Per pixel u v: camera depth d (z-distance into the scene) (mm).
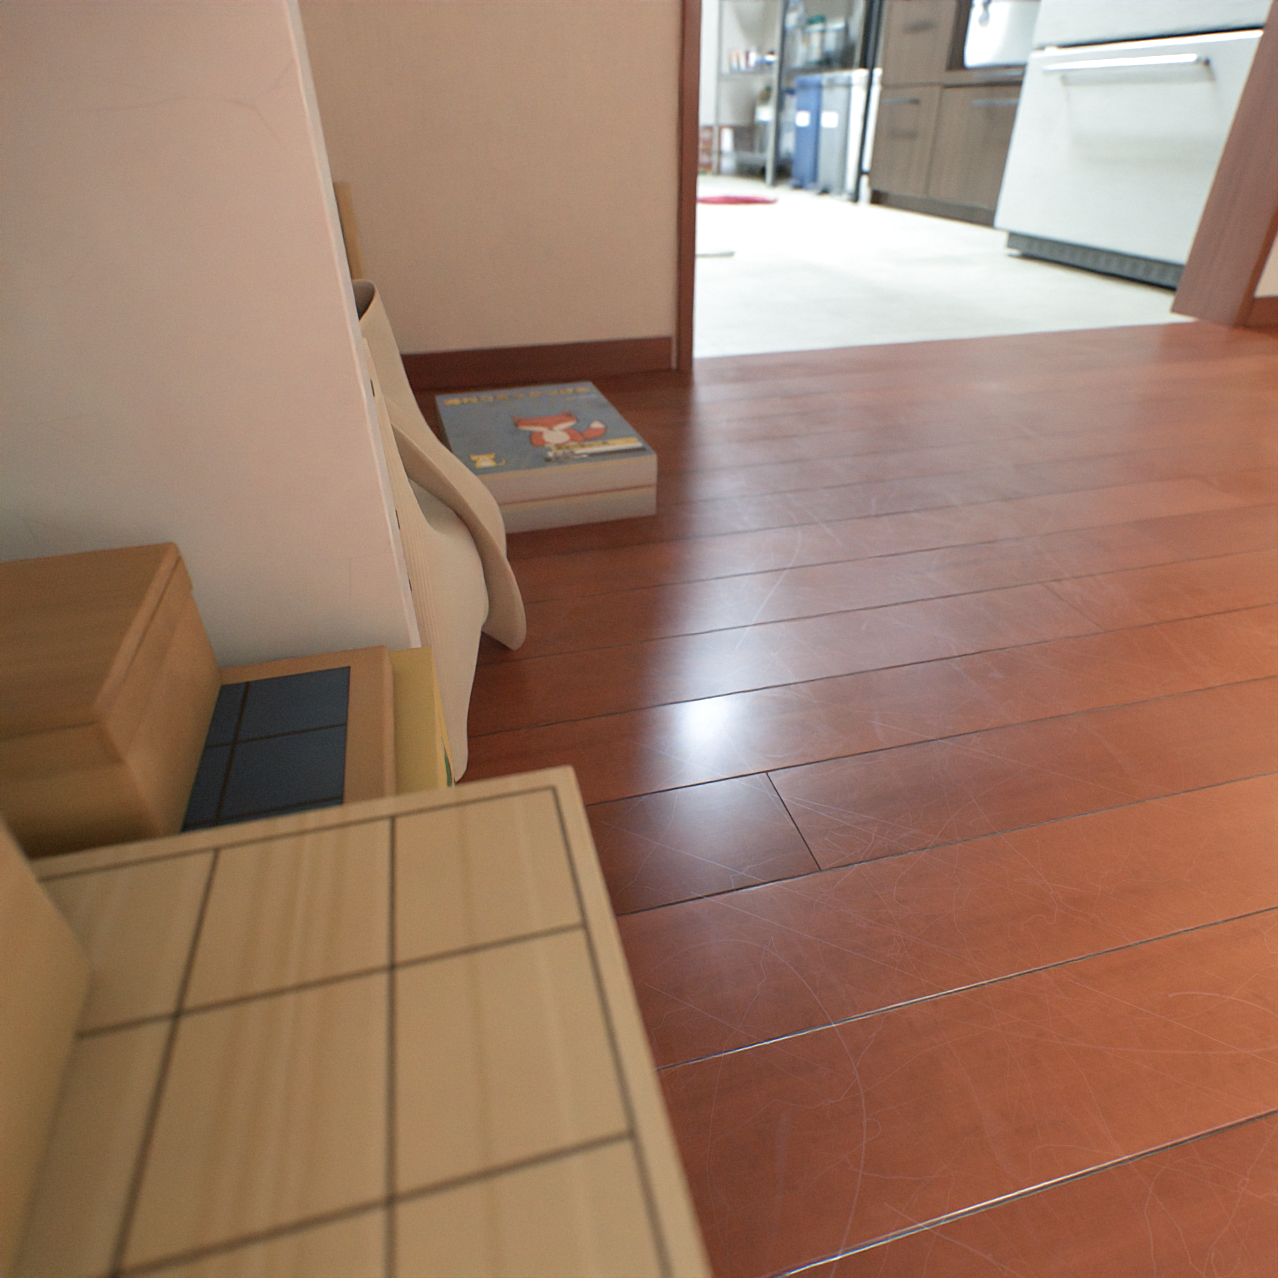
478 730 513
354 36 926
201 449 262
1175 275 1686
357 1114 124
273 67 216
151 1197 115
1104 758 487
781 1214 287
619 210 1091
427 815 176
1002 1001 355
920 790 465
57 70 206
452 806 179
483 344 1138
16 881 124
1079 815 448
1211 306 1460
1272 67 1300
